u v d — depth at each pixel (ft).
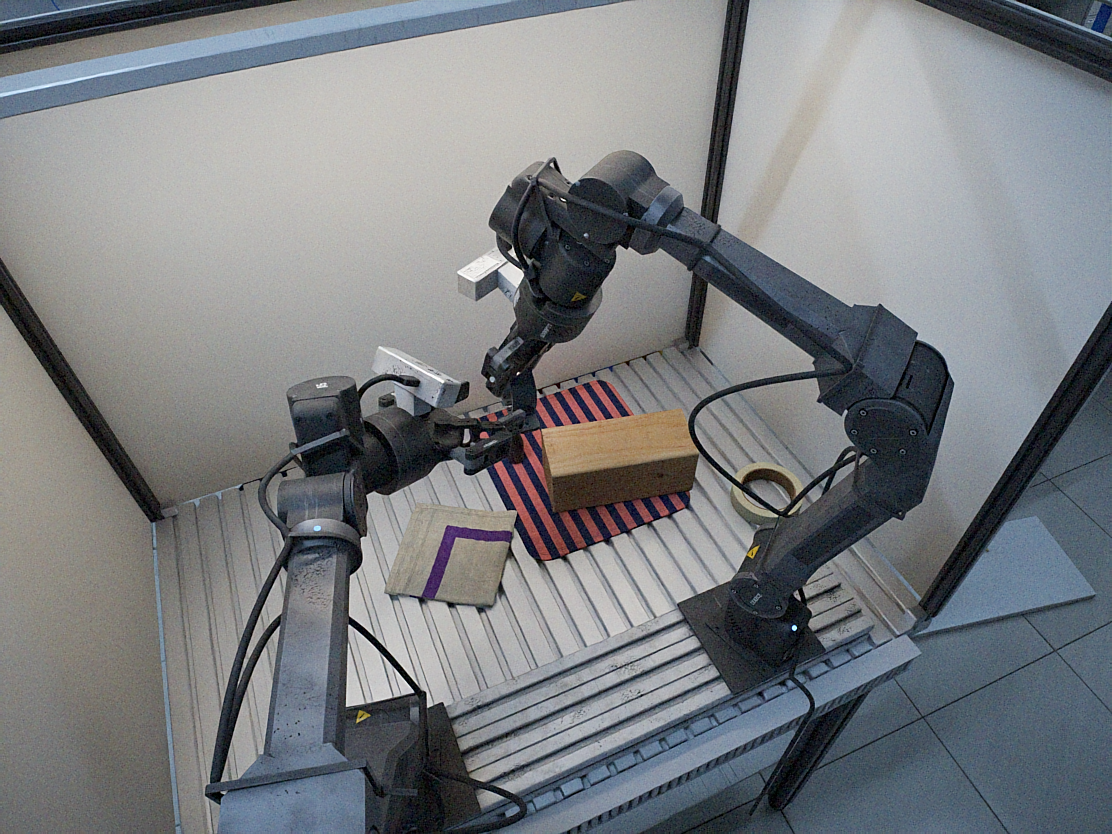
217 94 2.442
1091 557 6.225
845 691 2.844
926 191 2.431
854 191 2.738
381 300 3.256
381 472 2.151
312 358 3.310
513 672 2.928
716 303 3.925
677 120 3.253
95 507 2.829
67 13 2.107
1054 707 5.344
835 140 2.745
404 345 3.474
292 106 2.566
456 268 3.304
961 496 2.709
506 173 3.088
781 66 2.887
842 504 2.094
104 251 2.628
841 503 2.098
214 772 1.335
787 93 2.905
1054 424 2.176
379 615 3.117
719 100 3.241
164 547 3.382
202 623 3.107
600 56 2.907
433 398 2.135
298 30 1.752
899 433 1.757
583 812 2.570
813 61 2.719
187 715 2.830
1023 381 2.308
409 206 3.008
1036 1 13.123
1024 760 5.093
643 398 3.979
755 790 5.029
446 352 3.607
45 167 2.370
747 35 3.014
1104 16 5.921
